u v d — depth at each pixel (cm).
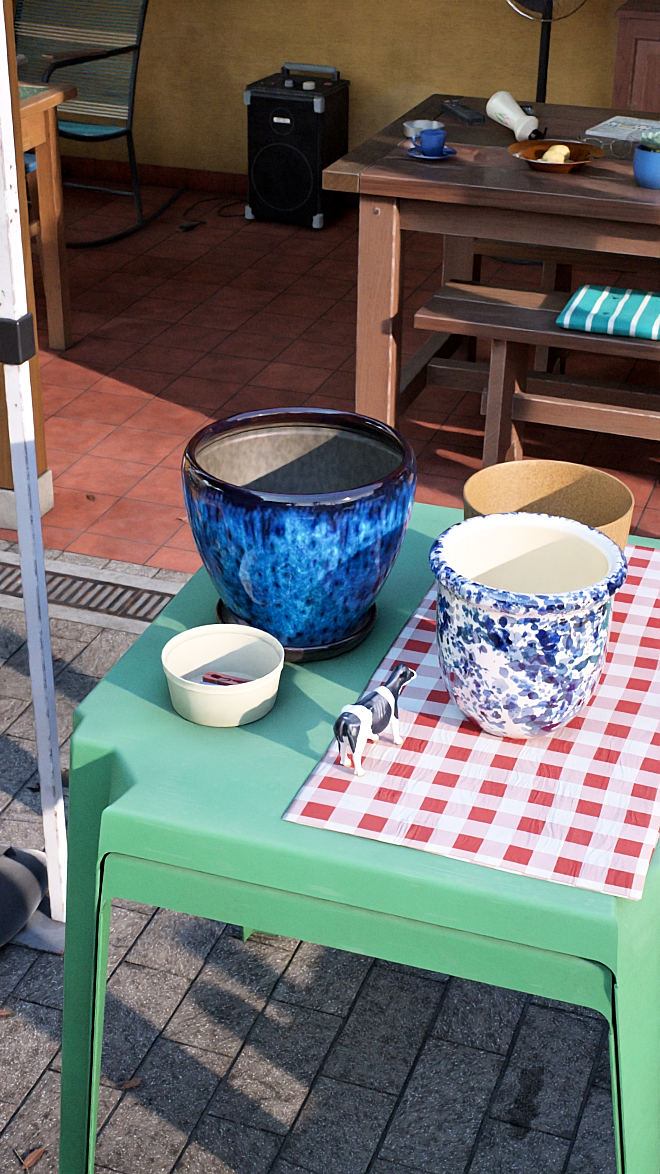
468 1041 239.7
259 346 493.9
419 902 152.4
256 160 597.2
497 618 160.5
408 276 555.1
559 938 149.0
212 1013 244.3
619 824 158.1
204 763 167.0
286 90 582.2
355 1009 245.3
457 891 150.7
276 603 178.1
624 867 152.3
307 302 530.2
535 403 397.9
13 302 212.0
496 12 578.2
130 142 579.4
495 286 403.0
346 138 605.0
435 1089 231.4
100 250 577.2
